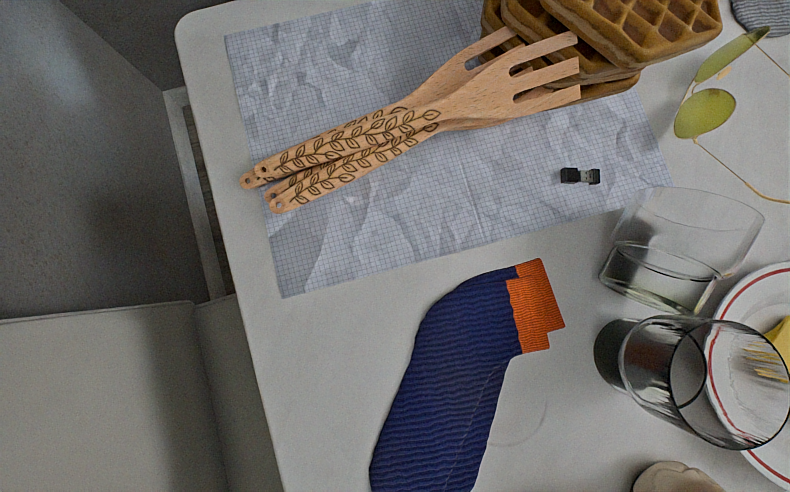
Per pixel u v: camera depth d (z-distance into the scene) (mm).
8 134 519
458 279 299
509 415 283
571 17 231
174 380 497
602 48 236
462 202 309
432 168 313
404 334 292
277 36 331
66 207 583
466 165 314
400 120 269
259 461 548
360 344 290
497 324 285
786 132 322
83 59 740
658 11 243
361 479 275
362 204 307
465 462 273
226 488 538
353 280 298
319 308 294
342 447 278
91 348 393
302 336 291
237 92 322
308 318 293
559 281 300
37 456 313
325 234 303
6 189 491
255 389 562
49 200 555
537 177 313
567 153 316
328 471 275
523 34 261
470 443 274
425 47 331
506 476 276
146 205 805
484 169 313
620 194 311
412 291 297
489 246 304
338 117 319
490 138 318
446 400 275
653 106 325
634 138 319
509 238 305
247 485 546
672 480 250
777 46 336
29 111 568
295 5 337
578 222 308
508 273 296
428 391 276
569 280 300
